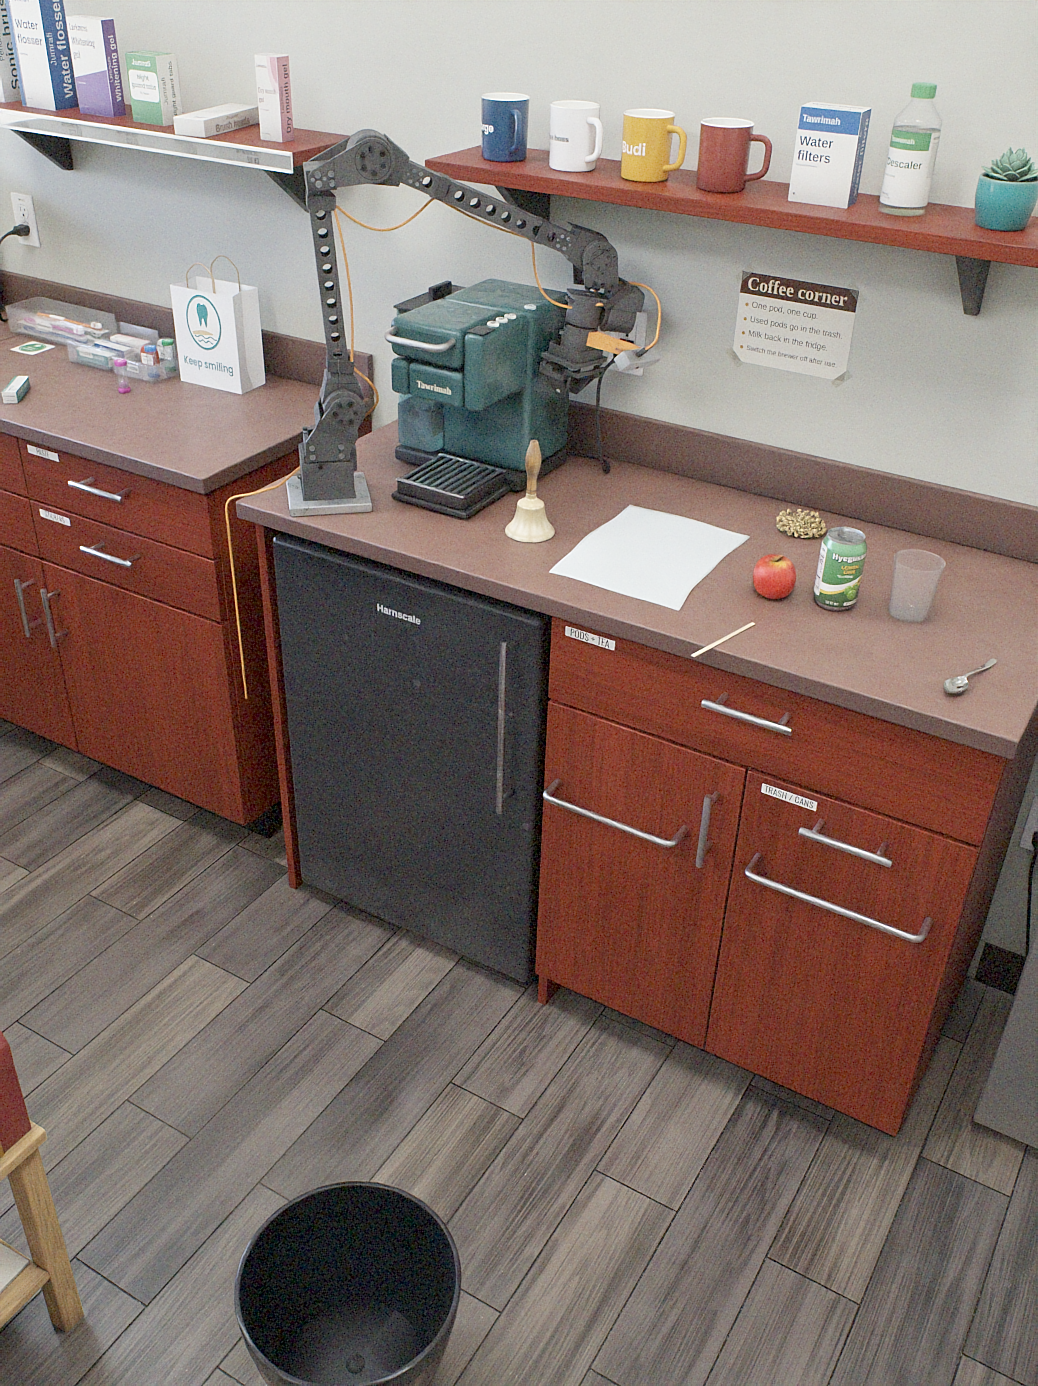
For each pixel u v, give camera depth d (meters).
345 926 2.610
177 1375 1.829
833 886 1.921
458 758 2.236
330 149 1.947
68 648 2.767
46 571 2.679
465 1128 2.199
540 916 2.301
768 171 2.021
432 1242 1.834
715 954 2.115
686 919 2.113
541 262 2.304
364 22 2.269
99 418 2.507
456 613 2.081
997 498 2.060
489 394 2.051
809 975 2.028
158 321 2.847
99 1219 2.035
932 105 1.856
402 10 2.221
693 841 2.027
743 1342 1.889
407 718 2.258
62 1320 1.859
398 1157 2.146
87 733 2.883
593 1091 2.272
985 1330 1.914
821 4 1.872
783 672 1.775
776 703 1.824
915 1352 1.882
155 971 2.492
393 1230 1.879
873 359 2.070
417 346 2.003
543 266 2.305
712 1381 1.839
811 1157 2.165
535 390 2.179
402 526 2.128
